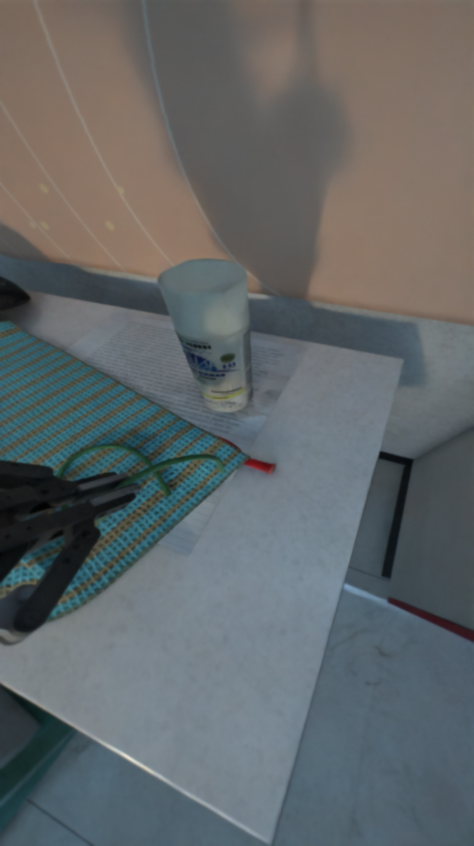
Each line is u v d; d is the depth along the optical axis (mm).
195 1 228
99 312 521
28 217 492
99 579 259
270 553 269
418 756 641
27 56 295
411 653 746
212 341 240
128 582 259
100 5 248
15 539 136
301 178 314
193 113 293
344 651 754
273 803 182
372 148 274
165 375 416
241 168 321
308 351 436
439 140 255
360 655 748
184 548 274
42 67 299
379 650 752
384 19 210
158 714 208
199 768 191
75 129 343
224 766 192
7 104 342
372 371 405
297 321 590
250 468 322
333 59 234
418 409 729
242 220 373
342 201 322
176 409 377
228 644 230
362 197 312
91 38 268
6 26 280
